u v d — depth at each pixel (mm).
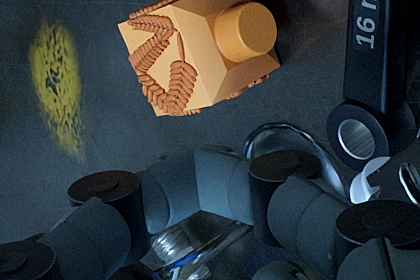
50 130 560
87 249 160
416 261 139
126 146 499
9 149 620
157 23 345
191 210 189
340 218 152
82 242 160
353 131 343
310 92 368
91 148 530
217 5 346
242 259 461
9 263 150
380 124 320
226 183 183
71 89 515
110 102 491
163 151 472
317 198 161
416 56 319
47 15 500
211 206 188
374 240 142
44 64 528
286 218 165
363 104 324
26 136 590
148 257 537
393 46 307
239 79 352
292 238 164
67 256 156
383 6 298
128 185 177
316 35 351
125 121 488
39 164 594
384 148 323
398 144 326
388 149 322
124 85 472
